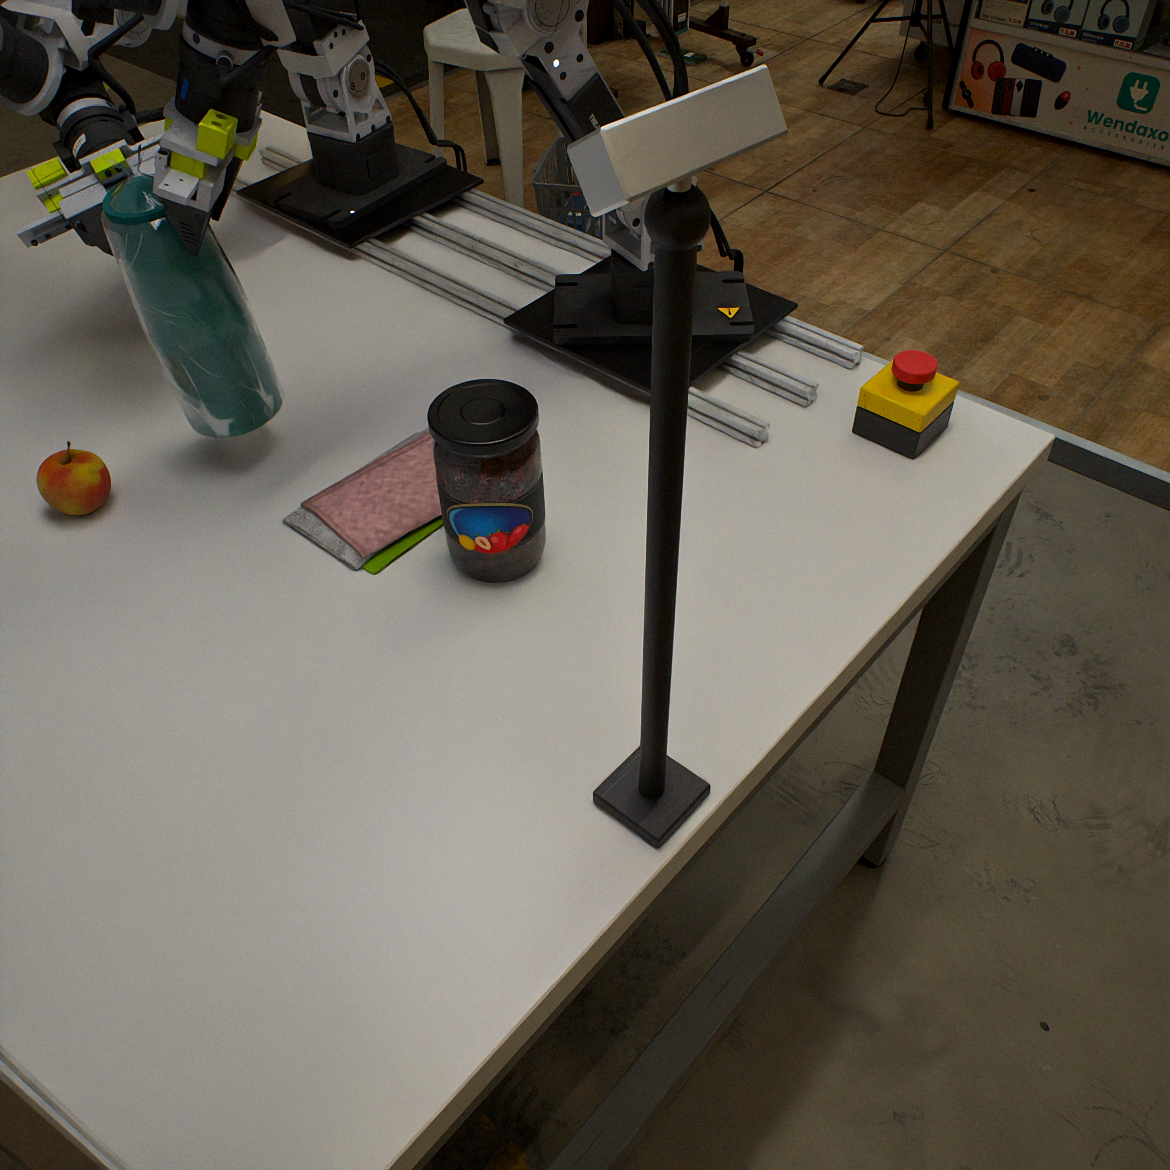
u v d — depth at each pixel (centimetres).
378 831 73.6
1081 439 225.3
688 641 85.2
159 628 87.4
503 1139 131.4
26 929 69.0
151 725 80.4
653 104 356.1
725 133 41.3
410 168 139.0
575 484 99.1
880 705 177.3
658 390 49.4
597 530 94.6
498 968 66.5
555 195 300.9
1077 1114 132.1
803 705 80.4
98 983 66.4
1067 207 298.8
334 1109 60.8
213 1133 60.1
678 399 49.6
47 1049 63.6
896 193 307.0
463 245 129.7
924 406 97.5
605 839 72.7
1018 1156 128.9
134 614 88.6
